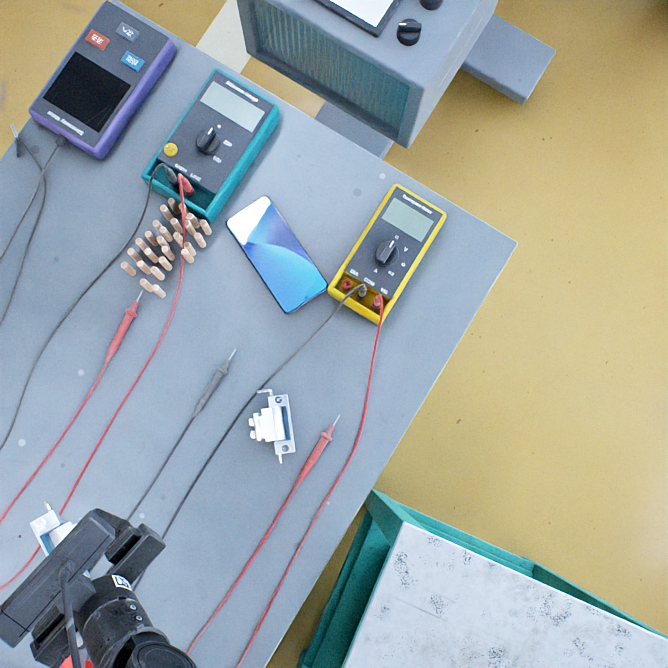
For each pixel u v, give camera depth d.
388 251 1.050
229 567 1.051
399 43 1.145
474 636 1.006
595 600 1.269
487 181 1.885
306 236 1.113
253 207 1.109
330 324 1.096
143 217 1.081
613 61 1.929
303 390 1.084
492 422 1.807
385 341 1.094
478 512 1.780
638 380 1.823
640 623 1.110
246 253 1.100
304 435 1.075
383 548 1.622
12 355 1.087
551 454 1.799
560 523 1.778
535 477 1.791
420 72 1.140
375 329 1.096
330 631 1.599
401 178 1.126
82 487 1.063
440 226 1.081
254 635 1.036
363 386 1.085
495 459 1.796
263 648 1.037
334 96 1.365
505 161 1.892
